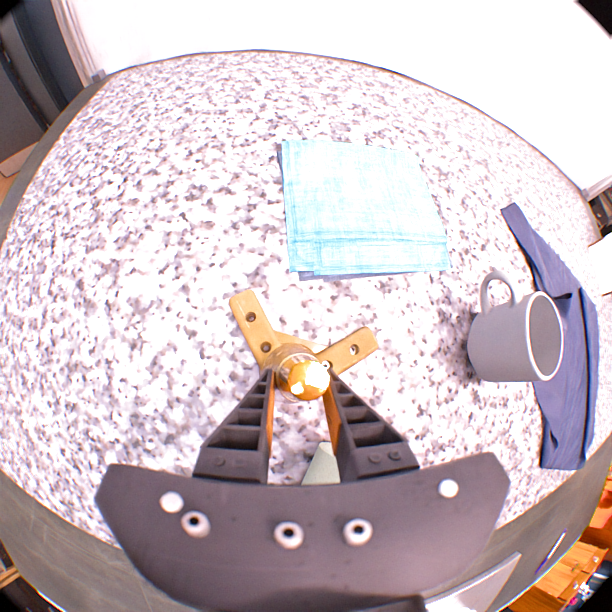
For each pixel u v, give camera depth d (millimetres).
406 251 241
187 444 183
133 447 174
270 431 97
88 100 285
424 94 357
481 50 228
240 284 221
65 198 224
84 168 237
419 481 52
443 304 238
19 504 106
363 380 212
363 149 253
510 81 266
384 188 254
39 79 396
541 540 157
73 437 164
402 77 371
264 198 244
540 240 292
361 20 257
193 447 183
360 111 303
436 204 270
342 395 112
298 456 191
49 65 388
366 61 365
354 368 213
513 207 281
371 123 297
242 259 226
